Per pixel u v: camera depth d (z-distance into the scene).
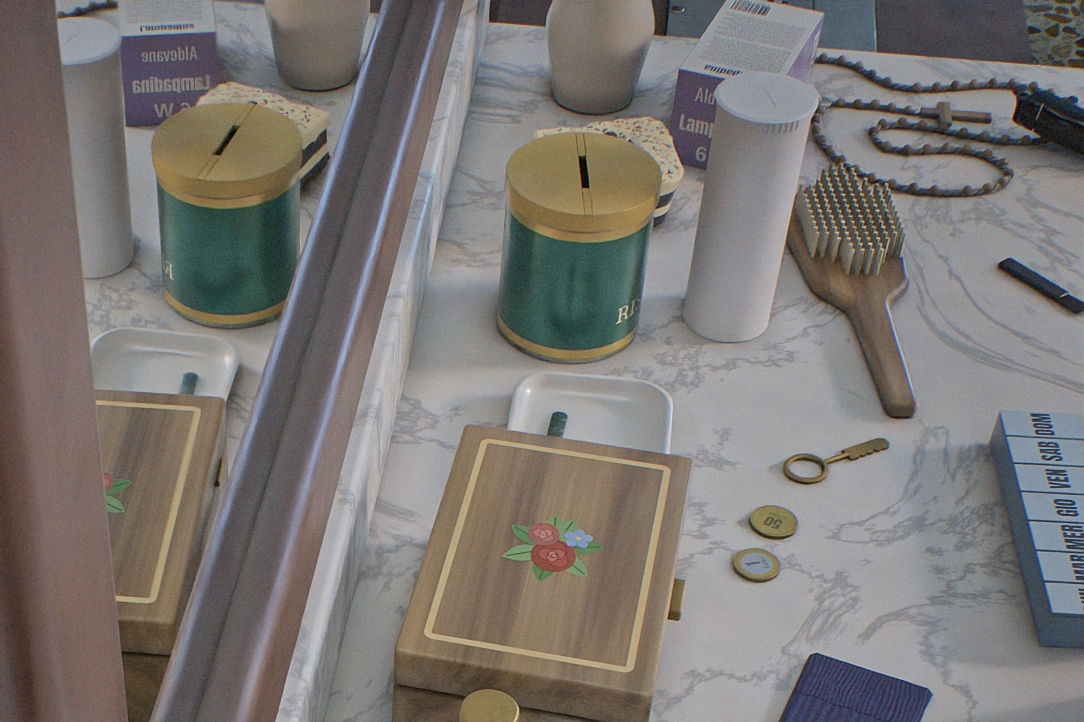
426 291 1.102
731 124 0.976
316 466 0.723
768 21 1.191
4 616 0.357
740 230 1.012
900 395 1.010
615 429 1.004
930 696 0.868
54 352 0.342
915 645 0.895
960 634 0.900
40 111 0.316
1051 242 1.128
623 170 1.010
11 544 0.345
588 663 0.791
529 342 1.050
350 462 0.884
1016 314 1.078
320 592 0.823
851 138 1.213
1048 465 0.953
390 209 0.850
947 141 1.208
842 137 1.214
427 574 0.830
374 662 0.892
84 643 0.392
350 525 0.868
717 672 0.885
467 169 1.193
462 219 1.154
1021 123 1.198
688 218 1.151
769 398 1.028
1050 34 3.212
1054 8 3.276
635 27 1.192
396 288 0.981
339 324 0.780
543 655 0.794
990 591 0.920
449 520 0.855
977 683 0.878
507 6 1.684
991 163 1.190
